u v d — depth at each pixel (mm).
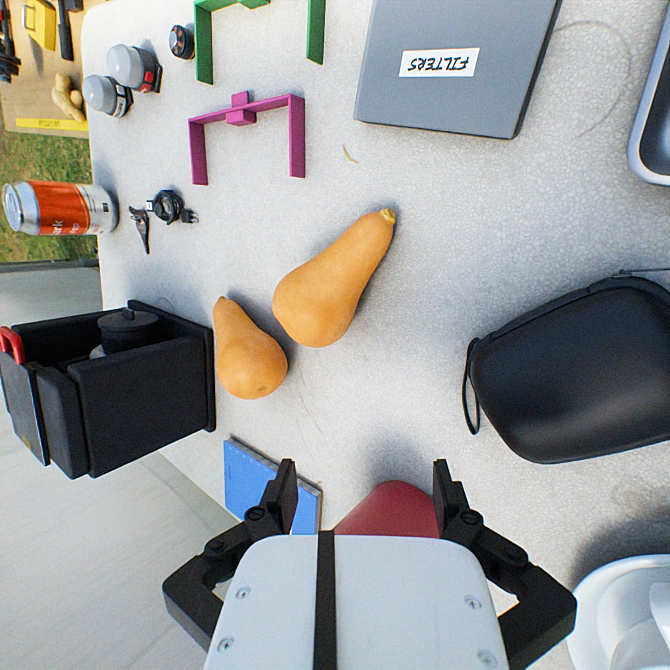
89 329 509
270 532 183
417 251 292
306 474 421
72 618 535
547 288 245
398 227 297
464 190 263
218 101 385
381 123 277
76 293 1756
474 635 125
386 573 147
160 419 438
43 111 1180
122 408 399
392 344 322
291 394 409
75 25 969
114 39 470
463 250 271
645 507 237
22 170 2727
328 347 365
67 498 716
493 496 295
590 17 206
